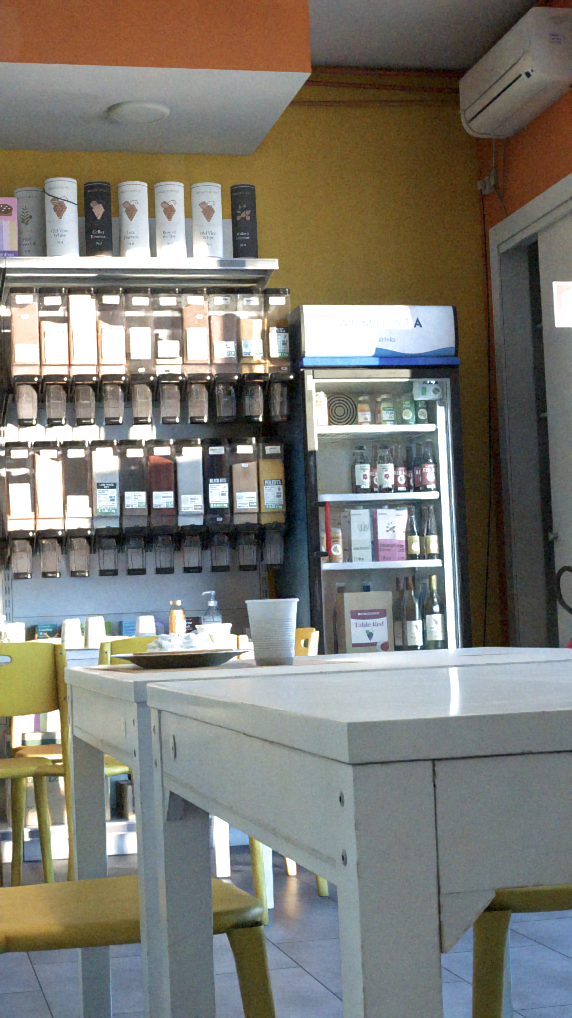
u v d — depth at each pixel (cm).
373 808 95.4
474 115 644.8
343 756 95.7
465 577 615.0
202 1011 166.6
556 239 623.1
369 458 666.5
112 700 205.7
